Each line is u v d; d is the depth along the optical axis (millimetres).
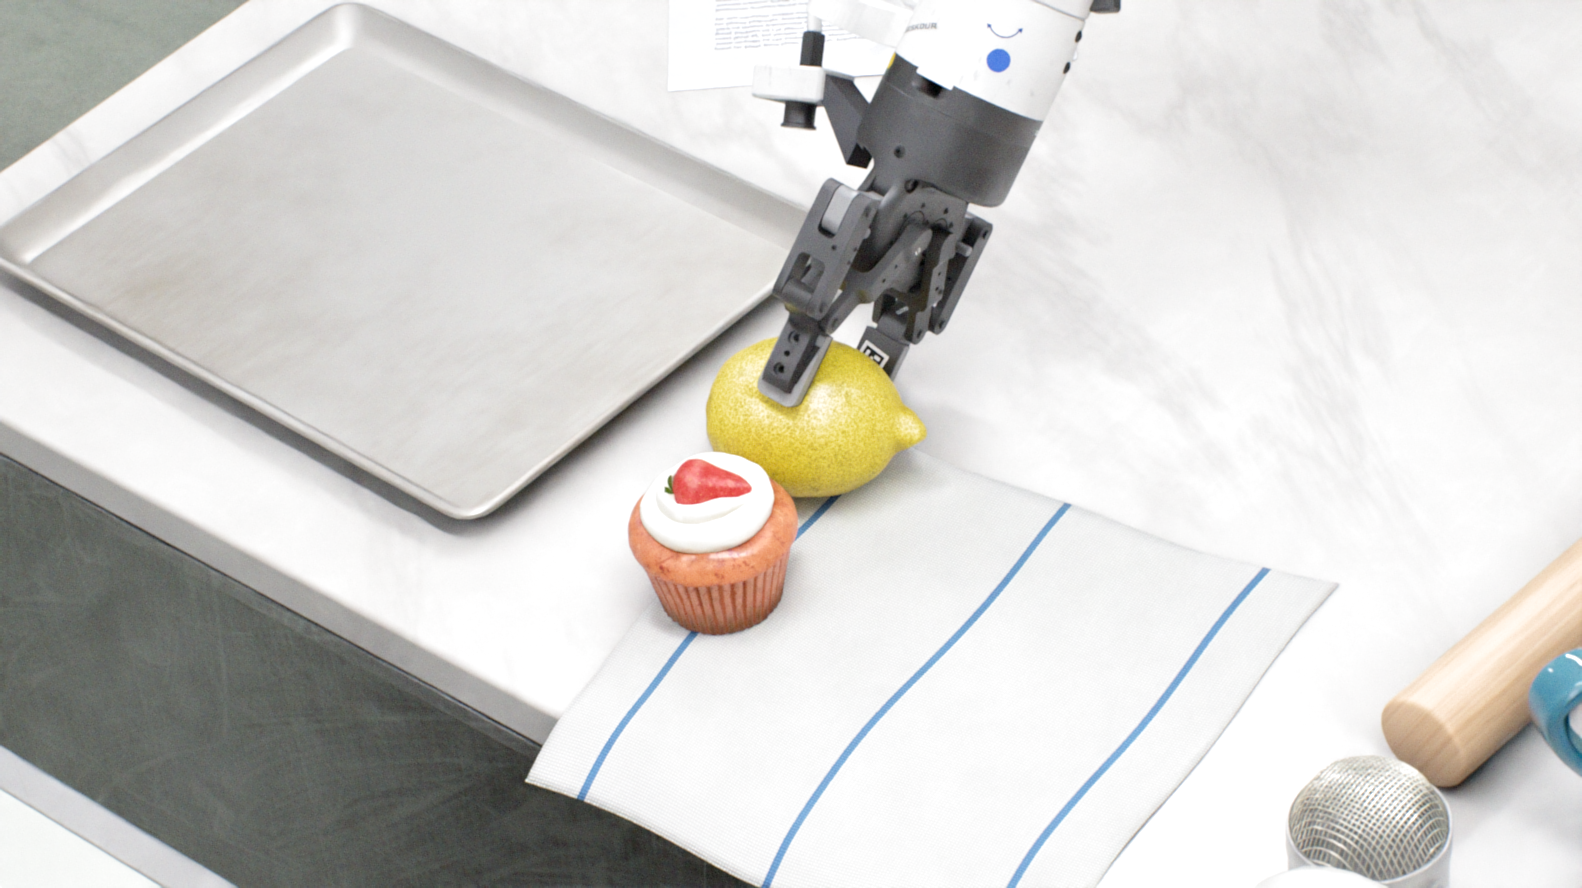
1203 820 1682
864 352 1874
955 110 1778
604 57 2138
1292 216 1985
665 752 1735
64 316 2009
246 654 1931
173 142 2102
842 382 1812
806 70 1831
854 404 1811
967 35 1774
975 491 1848
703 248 2004
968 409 1895
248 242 2040
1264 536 1811
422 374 1948
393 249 2025
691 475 1758
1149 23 2119
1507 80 2054
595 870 1827
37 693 2118
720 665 1776
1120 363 1911
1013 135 1790
